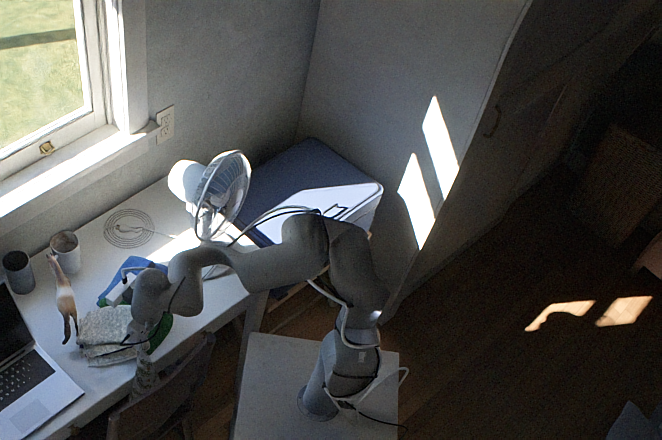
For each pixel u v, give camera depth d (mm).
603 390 2569
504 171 2409
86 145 1782
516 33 1453
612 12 1932
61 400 1669
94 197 1918
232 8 1690
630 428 1946
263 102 2125
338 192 2106
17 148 1683
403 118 1963
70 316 1800
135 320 1427
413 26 1685
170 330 1781
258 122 2193
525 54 1676
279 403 1799
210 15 1662
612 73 2622
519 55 1662
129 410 1526
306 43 2023
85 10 1474
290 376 1838
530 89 1916
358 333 1395
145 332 1491
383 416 1781
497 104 1817
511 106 1913
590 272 2858
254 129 2208
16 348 1713
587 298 2785
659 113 2539
